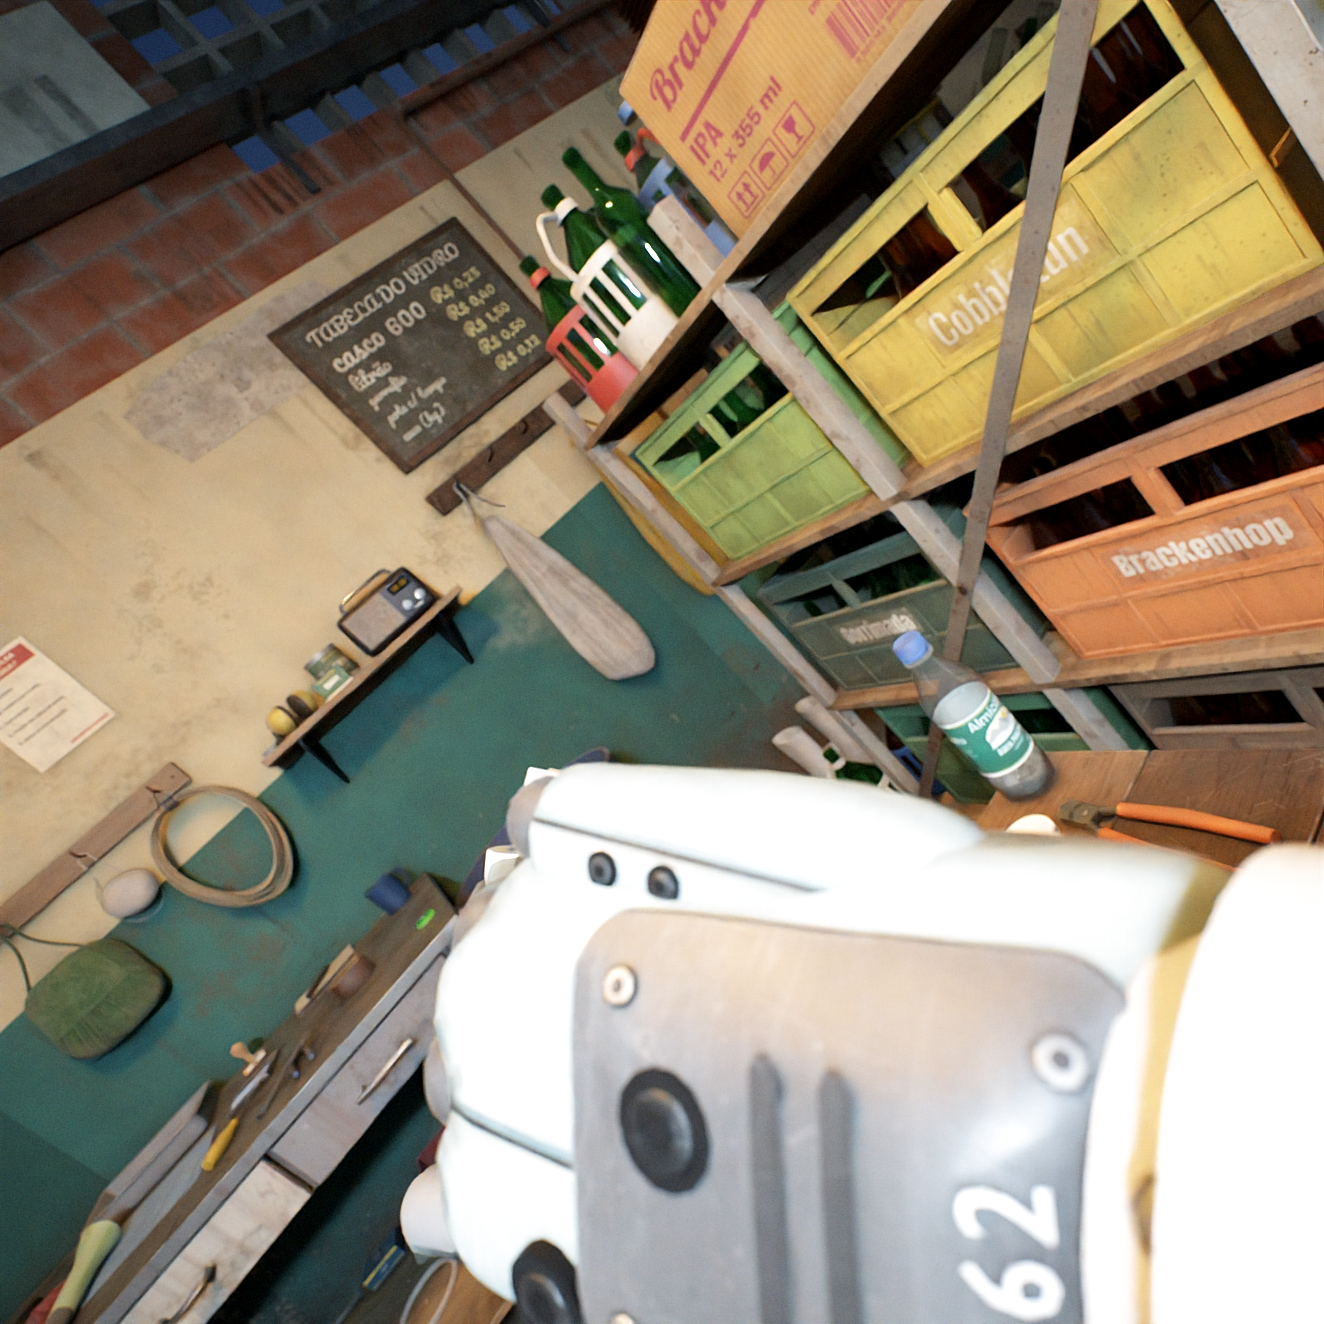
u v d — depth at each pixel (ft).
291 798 6.896
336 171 7.910
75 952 5.886
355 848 7.059
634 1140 0.176
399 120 8.071
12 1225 5.729
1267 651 3.113
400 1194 6.824
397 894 6.686
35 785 6.149
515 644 7.957
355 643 6.954
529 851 0.245
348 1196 6.656
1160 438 2.855
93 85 7.036
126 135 6.611
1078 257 2.624
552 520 8.324
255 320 7.323
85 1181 5.938
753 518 4.996
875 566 4.510
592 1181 0.185
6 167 6.661
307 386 7.439
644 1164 0.175
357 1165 6.716
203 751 6.665
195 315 7.163
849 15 2.568
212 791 6.419
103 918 6.213
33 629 6.283
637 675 8.488
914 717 5.975
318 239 7.737
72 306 6.757
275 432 7.269
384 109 8.221
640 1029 0.182
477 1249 0.216
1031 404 3.123
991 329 3.010
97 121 7.009
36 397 6.553
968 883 0.170
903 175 2.783
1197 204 2.308
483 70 8.591
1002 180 12.402
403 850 7.229
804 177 2.842
